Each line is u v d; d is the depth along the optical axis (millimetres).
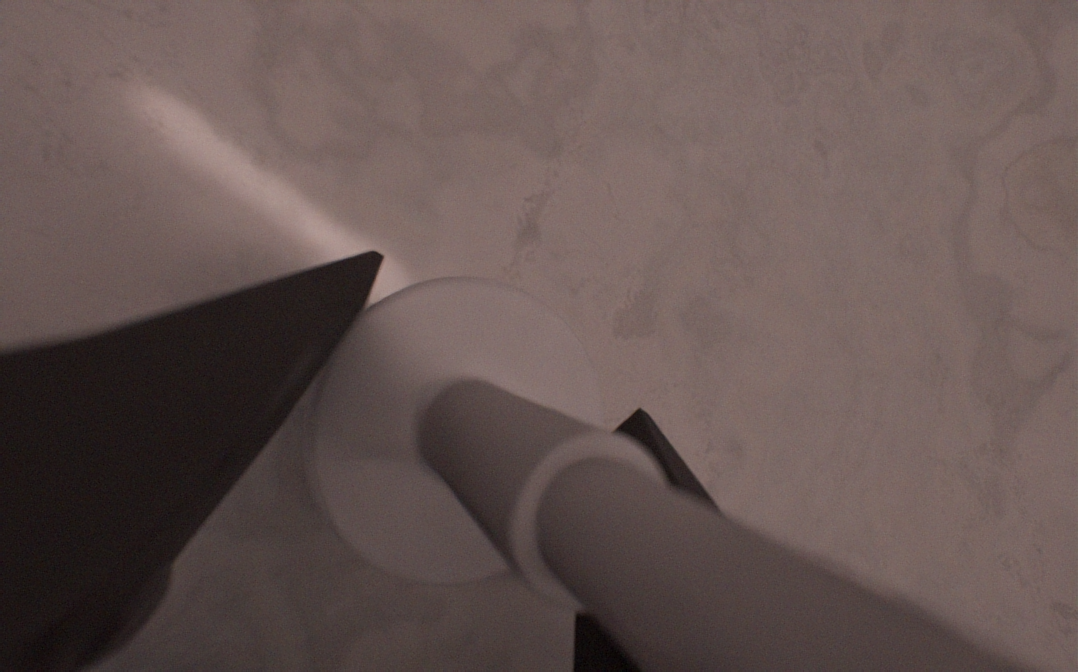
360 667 88
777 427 114
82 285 78
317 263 87
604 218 103
